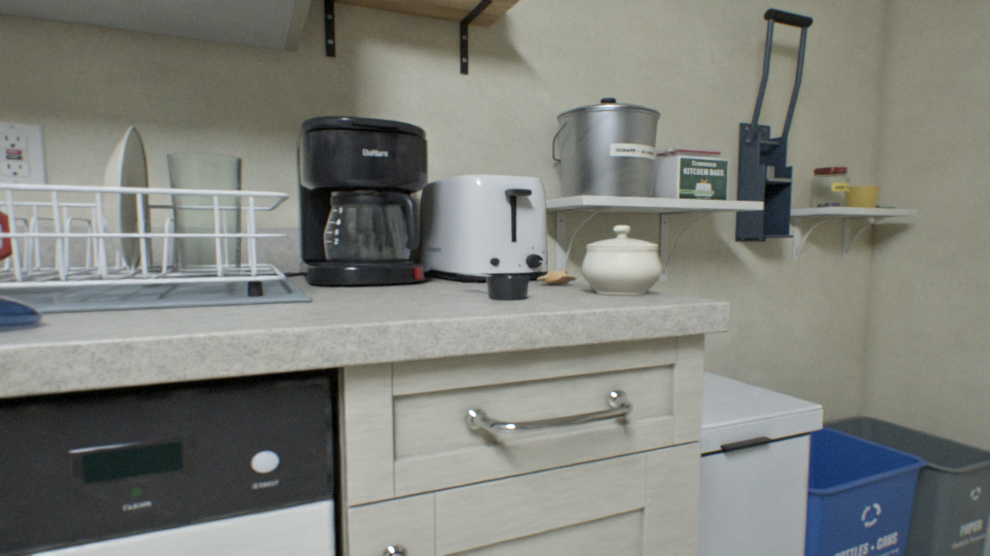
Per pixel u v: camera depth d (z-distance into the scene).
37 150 0.832
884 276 1.612
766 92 1.419
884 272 1.611
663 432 0.582
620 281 0.617
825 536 1.131
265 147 0.961
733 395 1.094
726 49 1.355
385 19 1.024
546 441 0.525
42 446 0.368
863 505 1.172
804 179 1.502
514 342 0.478
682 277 1.360
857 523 1.172
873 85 1.582
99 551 0.390
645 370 0.576
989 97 1.370
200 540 0.416
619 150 1.027
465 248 0.801
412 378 0.467
